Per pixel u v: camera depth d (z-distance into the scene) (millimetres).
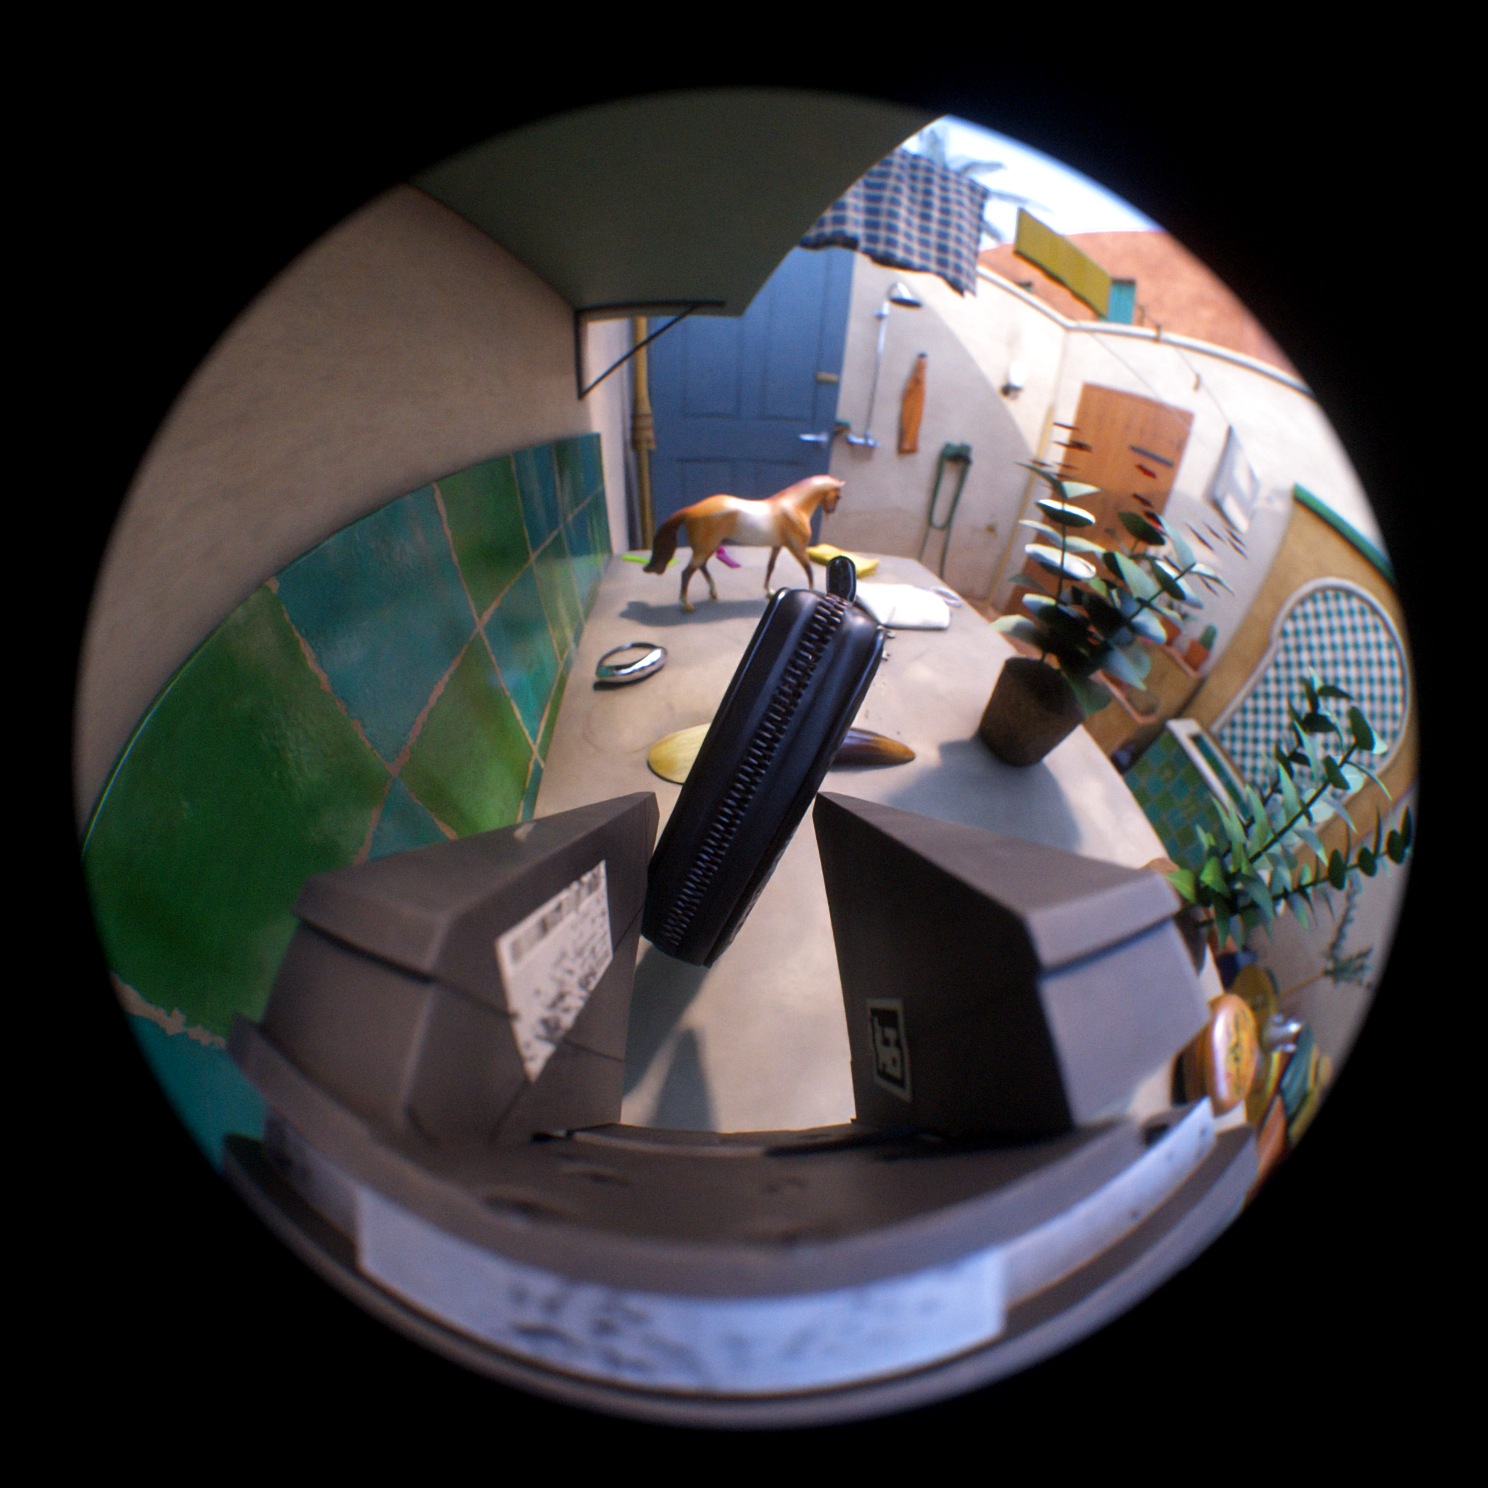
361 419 54
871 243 211
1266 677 615
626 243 93
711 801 92
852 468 1894
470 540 143
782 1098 134
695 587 455
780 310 845
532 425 201
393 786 99
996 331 1054
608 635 373
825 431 1299
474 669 160
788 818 90
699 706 305
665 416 1176
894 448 1789
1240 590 679
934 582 547
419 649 114
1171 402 563
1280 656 513
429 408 88
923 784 264
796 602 84
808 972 177
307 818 58
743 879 92
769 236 94
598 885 61
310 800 60
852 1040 65
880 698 326
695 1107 129
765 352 1002
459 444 121
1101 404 1022
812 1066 145
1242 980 376
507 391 149
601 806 84
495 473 154
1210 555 797
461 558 138
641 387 540
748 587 462
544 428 224
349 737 78
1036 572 2127
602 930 61
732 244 106
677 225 78
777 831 91
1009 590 2447
